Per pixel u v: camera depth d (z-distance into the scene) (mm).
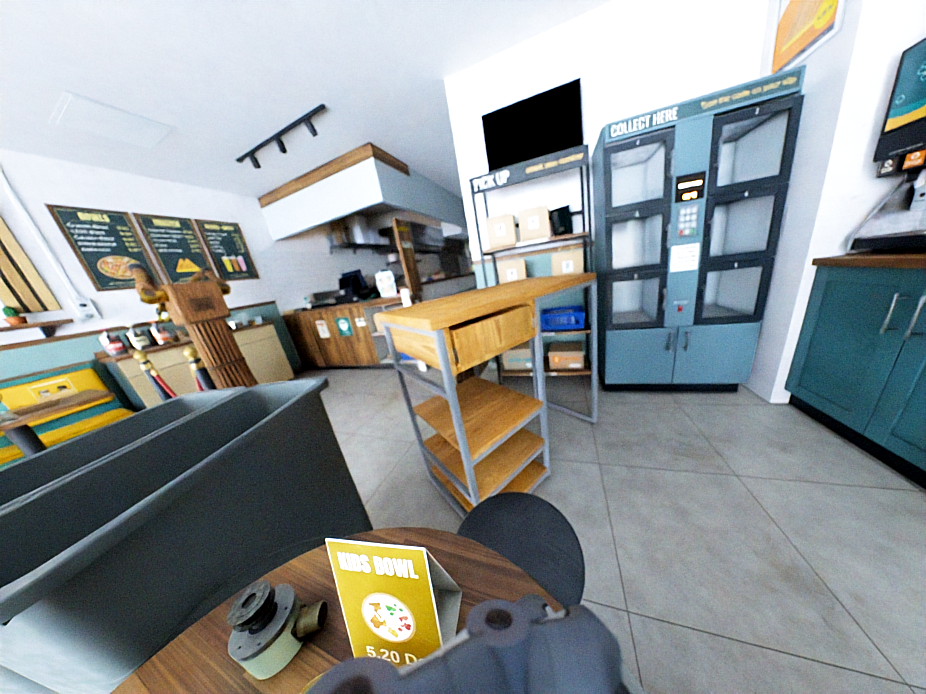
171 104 1543
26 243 1662
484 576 265
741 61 1292
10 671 298
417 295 2736
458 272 8231
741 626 599
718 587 682
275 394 653
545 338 2270
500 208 2006
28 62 1130
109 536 243
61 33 1050
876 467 909
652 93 1464
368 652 207
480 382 1327
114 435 544
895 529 716
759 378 1457
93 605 236
